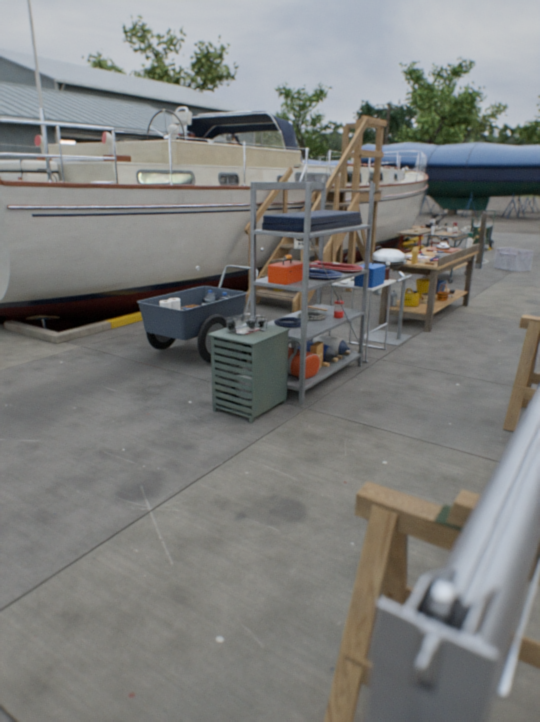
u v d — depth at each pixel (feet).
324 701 6.144
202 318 16.685
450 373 16.619
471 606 2.565
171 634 7.014
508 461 4.650
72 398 14.398
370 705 2.719
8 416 13.279
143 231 20.747
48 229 18.119
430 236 30.990
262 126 34.917
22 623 7.161
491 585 3.205
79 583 7.872
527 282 31.701
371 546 5.394
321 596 7.681
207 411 13.699
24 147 45.956
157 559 8.382
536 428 5.126
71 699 6.133
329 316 15.848
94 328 20.257
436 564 8.350
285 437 12.376
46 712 5.983
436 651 2.378
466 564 3.360
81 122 48.767
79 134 50.068
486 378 16.230
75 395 14.596
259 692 6.241
